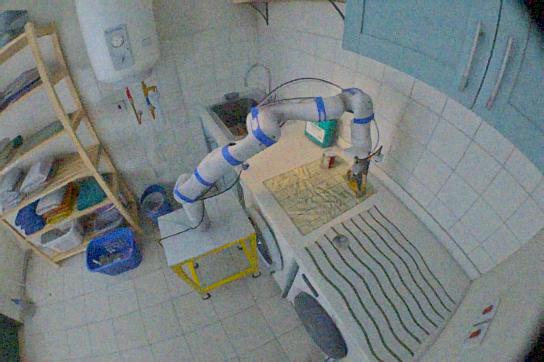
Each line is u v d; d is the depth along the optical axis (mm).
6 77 627
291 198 910
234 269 1595
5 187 817
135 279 1506
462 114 466
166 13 1060
